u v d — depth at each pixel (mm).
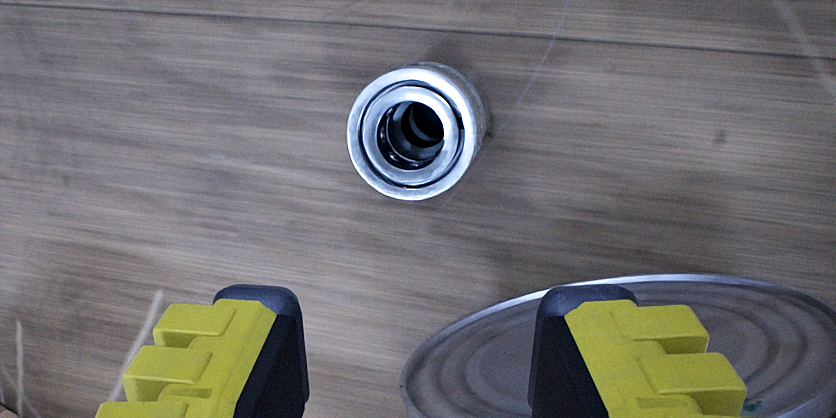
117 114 258
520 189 225
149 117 255
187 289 276
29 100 267
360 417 272
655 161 210
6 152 279
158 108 252
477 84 210
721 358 92
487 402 175
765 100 196
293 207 250
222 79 241
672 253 217
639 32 199
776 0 187
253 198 254
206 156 253
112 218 275
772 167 201
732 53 194
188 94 247
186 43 241
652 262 220
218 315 109
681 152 207
